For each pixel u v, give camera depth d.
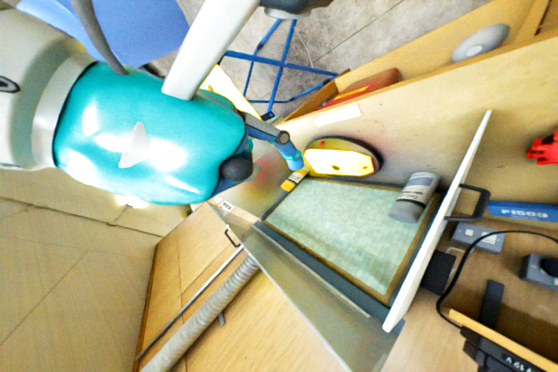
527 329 0.316
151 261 1.507
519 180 0.319
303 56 1.004
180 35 1.256
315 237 0.566
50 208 1.428
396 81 0.705
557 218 0.328
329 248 0.507
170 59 1.792
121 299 1.010
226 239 1.130
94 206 1.883
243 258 0.894
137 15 1.020
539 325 0.313
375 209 0.524
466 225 0.460
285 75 1.200
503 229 0.439
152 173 0.051
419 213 0.371
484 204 0.183
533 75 0.195
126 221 1.955
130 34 1.044
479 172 0.348
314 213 0.658
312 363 0.439
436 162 0.381
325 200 0.681
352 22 0.746
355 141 0.434
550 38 0.169
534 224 0.397
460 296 0.391
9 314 0.687
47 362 0.620
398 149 0.405
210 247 1.162
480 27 0.490
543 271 0.336
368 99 0.328
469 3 0.551
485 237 0.394
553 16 0.243
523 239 0.406
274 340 0.526
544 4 0.278
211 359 0.585
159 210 2.983
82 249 1.211
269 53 1.105
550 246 0.376
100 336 0.781
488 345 0.249
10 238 0.996
